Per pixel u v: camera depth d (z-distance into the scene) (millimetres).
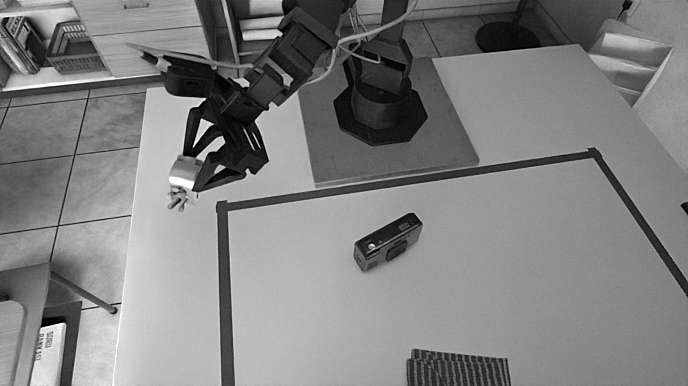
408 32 2577
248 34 2284
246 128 506
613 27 1731
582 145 923
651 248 777
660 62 1688
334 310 693
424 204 820
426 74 1020
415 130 898
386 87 854
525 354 660
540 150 911
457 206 820
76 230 1720
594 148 918
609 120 971
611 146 924
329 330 674
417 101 950
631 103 1485
